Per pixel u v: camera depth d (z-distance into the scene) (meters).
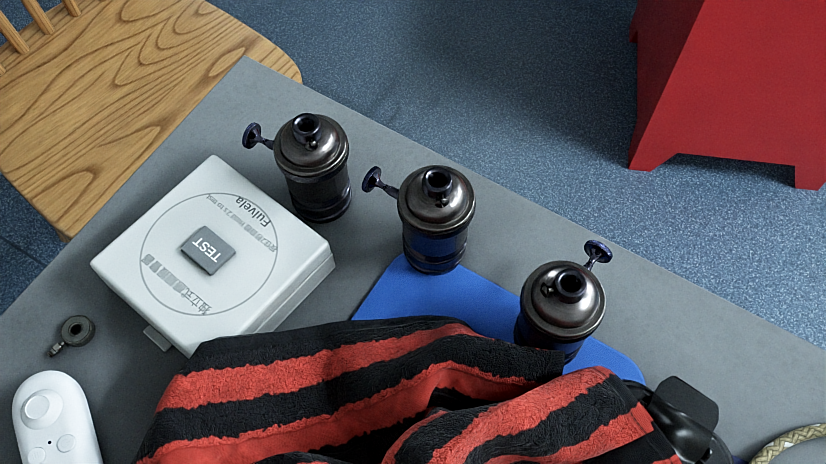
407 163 0.503
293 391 0.422
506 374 0.390
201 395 0.392
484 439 0.346
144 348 0.444
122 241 0.438
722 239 1.487
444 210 0.400
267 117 0.522
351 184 0.496
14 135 1.058
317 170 0.425
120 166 1.035
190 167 0.503
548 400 0.359
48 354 0.437
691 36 1.209
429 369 0.389
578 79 1.675
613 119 1.624
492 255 0.471
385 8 1.776
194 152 0.508
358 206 0.488
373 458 0.406
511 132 1.609
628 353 0.441
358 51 1.716
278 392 0.420
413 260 0.454
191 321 0.415
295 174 0.427
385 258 0.471
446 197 0.401
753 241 1.485
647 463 0.367
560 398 0.362
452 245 0.429
